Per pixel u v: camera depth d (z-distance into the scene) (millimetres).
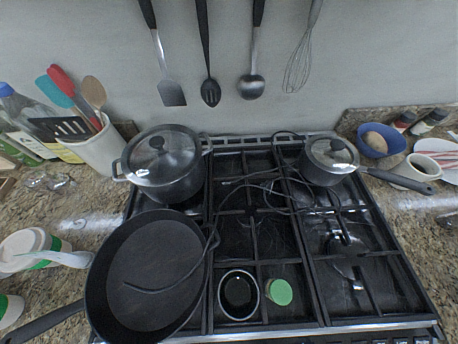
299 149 646
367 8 378
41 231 392
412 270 393
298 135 629
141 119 598
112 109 558
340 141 457
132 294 376
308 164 488
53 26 375
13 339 303
